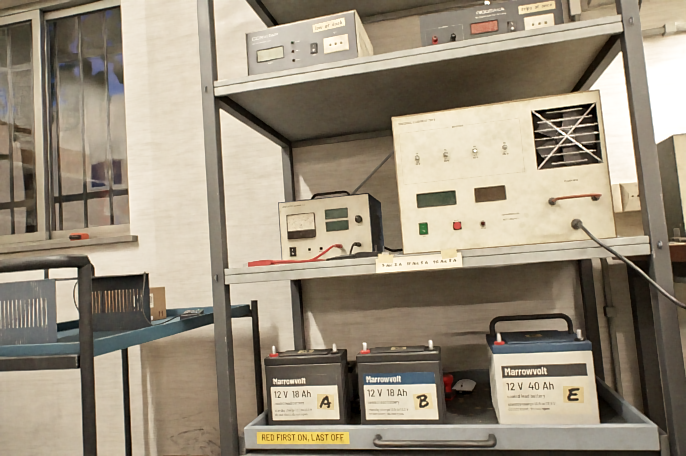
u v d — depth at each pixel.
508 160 1.003
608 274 1.384
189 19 1.747
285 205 1.311
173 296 1.694
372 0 1.489
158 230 1.722
